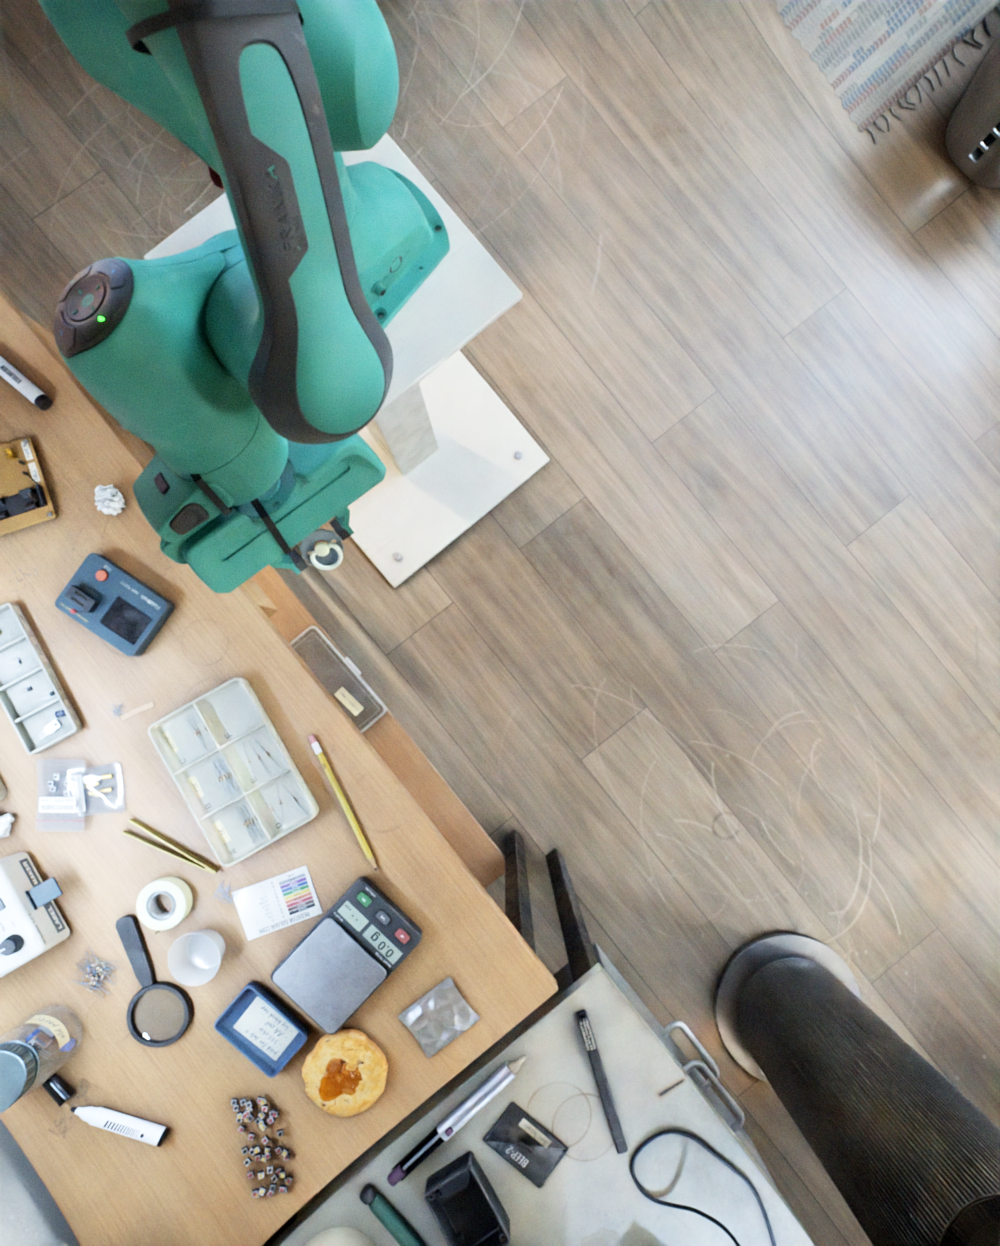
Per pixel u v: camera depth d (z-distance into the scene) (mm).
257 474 602
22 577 881
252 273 445
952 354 1692
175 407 522
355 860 874
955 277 1699
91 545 883
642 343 1681
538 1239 880
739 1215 885
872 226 1701
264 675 881
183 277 499
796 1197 1610
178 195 1676
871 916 1637
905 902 1640
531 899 1626
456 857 883
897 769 1651
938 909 1640
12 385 879
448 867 875
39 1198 869
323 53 567
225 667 880
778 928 1633
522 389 1672
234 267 509
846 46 1711
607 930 1626
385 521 1641
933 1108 1057
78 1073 859
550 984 872
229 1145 858
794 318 1689
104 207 1672
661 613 1656
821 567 1667
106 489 859
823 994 1408
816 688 1655
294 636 1481
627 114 1702
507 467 1650
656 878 1632
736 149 1703
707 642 1656
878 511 1674
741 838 1639
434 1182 861
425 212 944
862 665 1659
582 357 1677
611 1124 879
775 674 1655
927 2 1715
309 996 842
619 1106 887
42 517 874
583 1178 883
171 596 883
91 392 511
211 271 507
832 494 1674
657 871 1633
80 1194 855
